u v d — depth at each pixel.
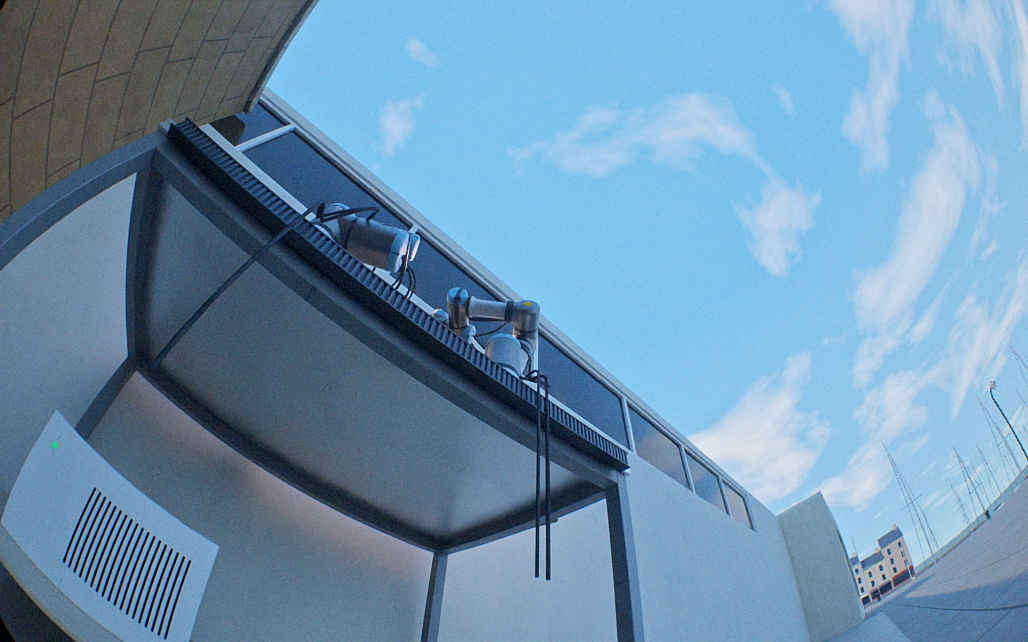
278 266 0.528
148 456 0.680
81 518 0.188
